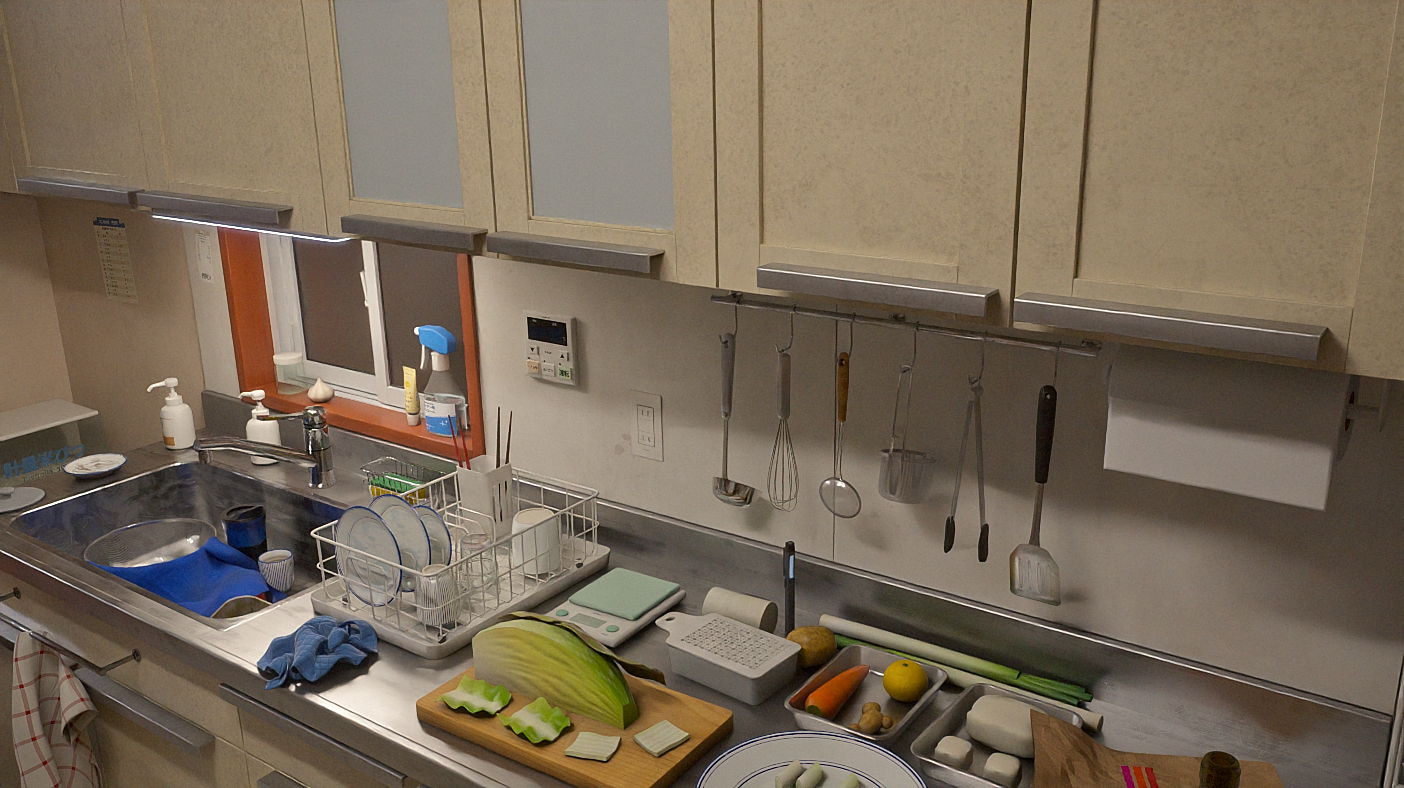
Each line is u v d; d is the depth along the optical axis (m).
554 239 1.596
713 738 1.586
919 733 1.613
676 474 2.062
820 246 1.385
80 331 3.201
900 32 1.261
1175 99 1.118
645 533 2.120
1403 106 1.007
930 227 1.297
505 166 1.637
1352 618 1.467
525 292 2.167
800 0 1.320
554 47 1.543
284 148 1.926
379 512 2.009
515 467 2.303
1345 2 1.019
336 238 2.071
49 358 3.256
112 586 2.091
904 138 1.289
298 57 1.836
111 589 2.080
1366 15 1.013
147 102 2.109
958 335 1.637
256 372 2.785
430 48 1.676
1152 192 1.152
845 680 1.680
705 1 1.383
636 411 2.078
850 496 1.761
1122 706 1.661
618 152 1.525
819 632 1.754
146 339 3.008
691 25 1.403
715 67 1.398
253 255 2.730
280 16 1.837
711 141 1.427
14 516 2.399
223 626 1.941
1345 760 1.500
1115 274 1.192
